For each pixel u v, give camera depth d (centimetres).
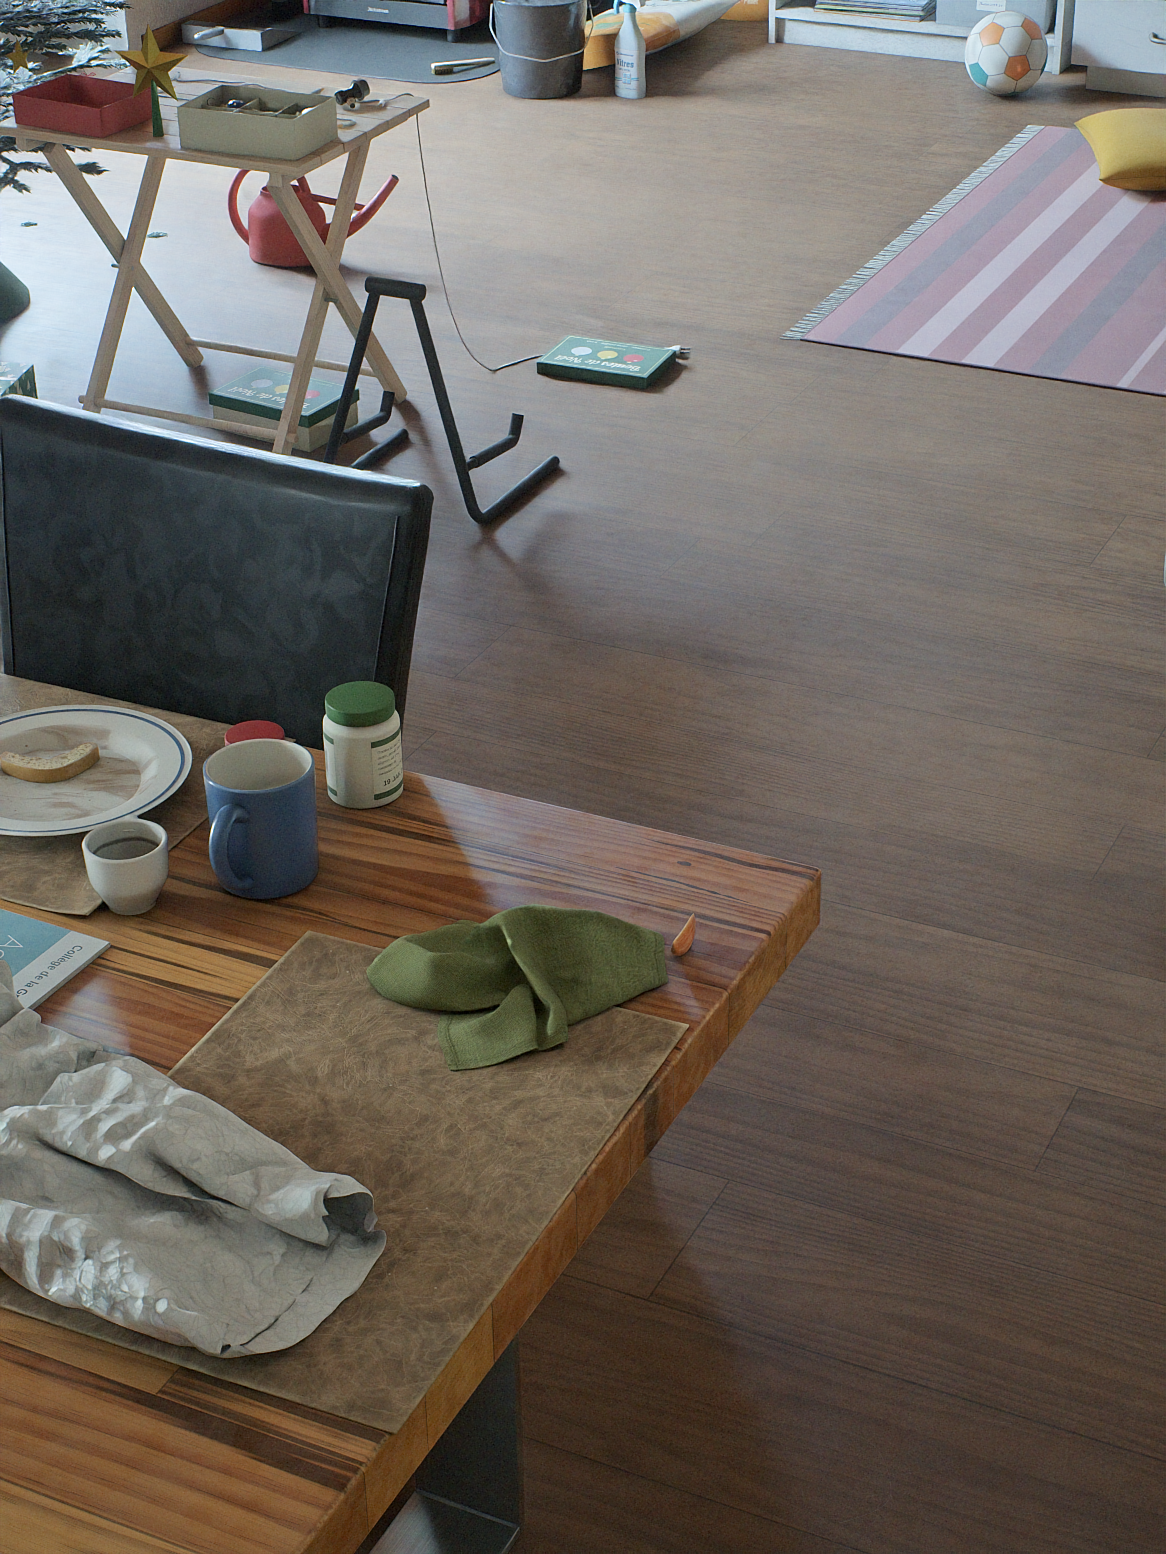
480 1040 179.3
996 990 318.3
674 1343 265.1
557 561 424.6
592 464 458.6
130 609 224.3
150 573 222.5
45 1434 148.1
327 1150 169.8
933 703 381.6
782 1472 249.5
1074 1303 269.6
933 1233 279.4
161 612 223.0
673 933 191.7
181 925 193.3
